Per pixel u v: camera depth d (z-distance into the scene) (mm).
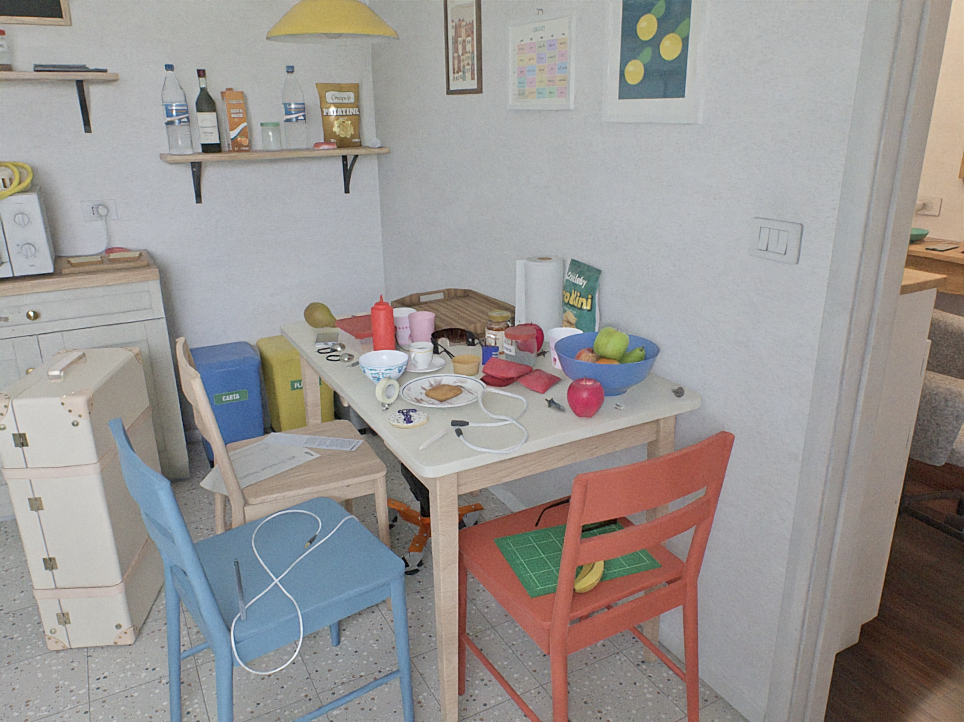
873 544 1841
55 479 1804
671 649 1938
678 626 1912
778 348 1475
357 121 3048
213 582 1516
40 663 1933
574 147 1960
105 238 2823
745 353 1554
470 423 1506
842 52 1251
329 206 3204
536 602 1441
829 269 1343
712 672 1808
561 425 1512
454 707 1607
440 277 2862
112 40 2654
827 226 1332
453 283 2767
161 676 1882
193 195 2929
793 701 1601
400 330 2019
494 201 2388
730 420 1625
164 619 2093
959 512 2438
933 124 3174
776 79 1375
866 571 1863
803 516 1473
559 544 1625
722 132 1509
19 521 1831
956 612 2078
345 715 1753
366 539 1659
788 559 1527
